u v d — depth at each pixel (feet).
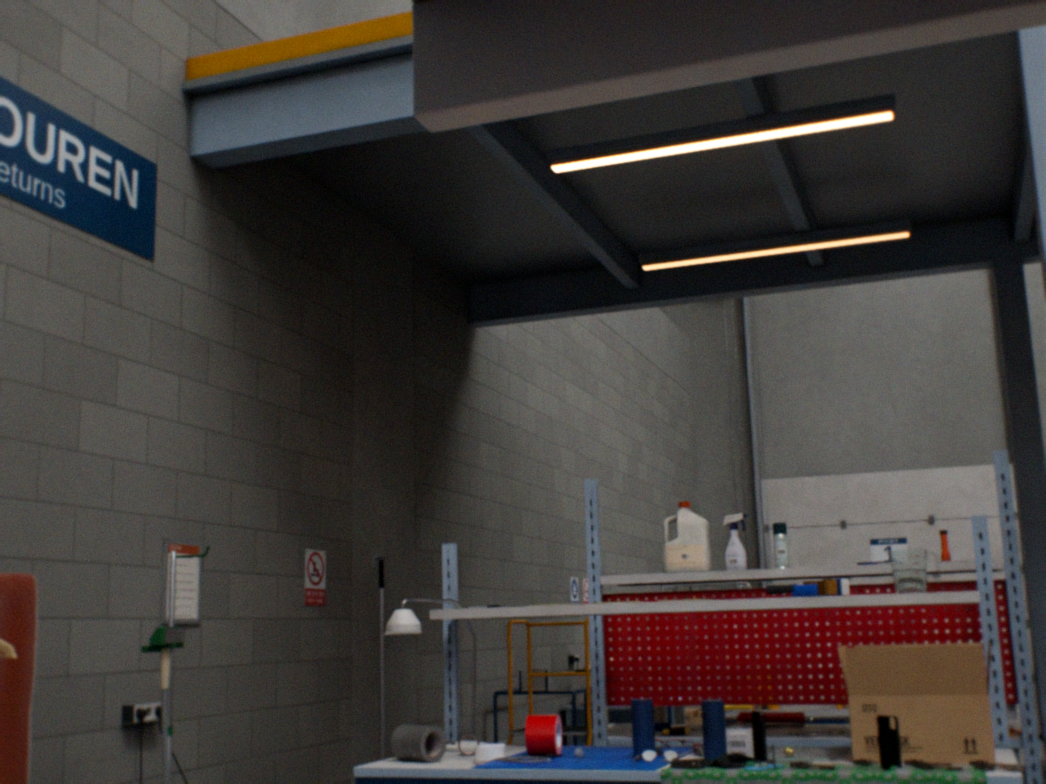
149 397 15.861
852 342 48.742
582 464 34.401
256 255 18.717
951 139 19.710
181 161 17.042
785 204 20.824
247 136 16.939
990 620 13.077
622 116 18.481
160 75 16.754
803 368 49.228
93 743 14.250
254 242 18.696
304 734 18.762
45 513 13.845
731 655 15.004
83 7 15.314
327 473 20.221
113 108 15.702
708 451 49.956
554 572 31.121
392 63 16.333
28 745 11.708
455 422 25.732
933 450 46.952
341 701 19.962
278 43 16.862
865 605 12.793
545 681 25.570
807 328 49.461
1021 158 19.811
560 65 0.971
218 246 17.735
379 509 21.936
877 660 11.863
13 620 11.698
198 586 16.440
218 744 16.604
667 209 22.653
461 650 24.911
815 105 18.275
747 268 24.969
